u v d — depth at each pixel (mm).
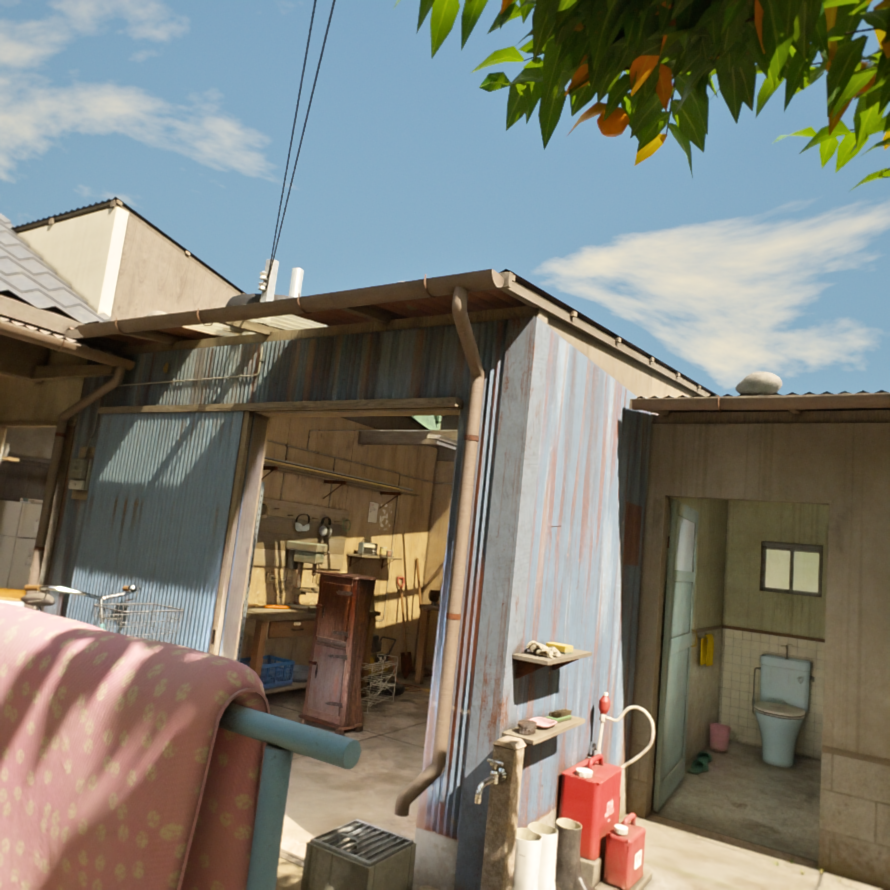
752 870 3544
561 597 3310
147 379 4381
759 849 3832
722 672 6424
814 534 6235
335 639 5357
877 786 3569
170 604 3830
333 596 5441
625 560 4093
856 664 3705
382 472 7566
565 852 3003
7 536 7554
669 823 4083
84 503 4507
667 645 4345
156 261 5217
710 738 5914
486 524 2981
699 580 5699
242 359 3954
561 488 3276
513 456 2956
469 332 2815
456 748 2872
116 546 4168
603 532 3786
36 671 1007
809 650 6098
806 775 5416
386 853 2584
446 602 3014
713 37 1221
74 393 4777
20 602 4884
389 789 4158
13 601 4881
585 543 3562
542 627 3131
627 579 4133
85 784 898
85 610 4219
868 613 3716
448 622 2906
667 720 4447
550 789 3222
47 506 4598
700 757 5571
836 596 3804
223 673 887
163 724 848
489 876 2603
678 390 5107
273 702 5964
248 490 3801
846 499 3859
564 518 3312
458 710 2893
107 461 4360
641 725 4211
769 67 1260
